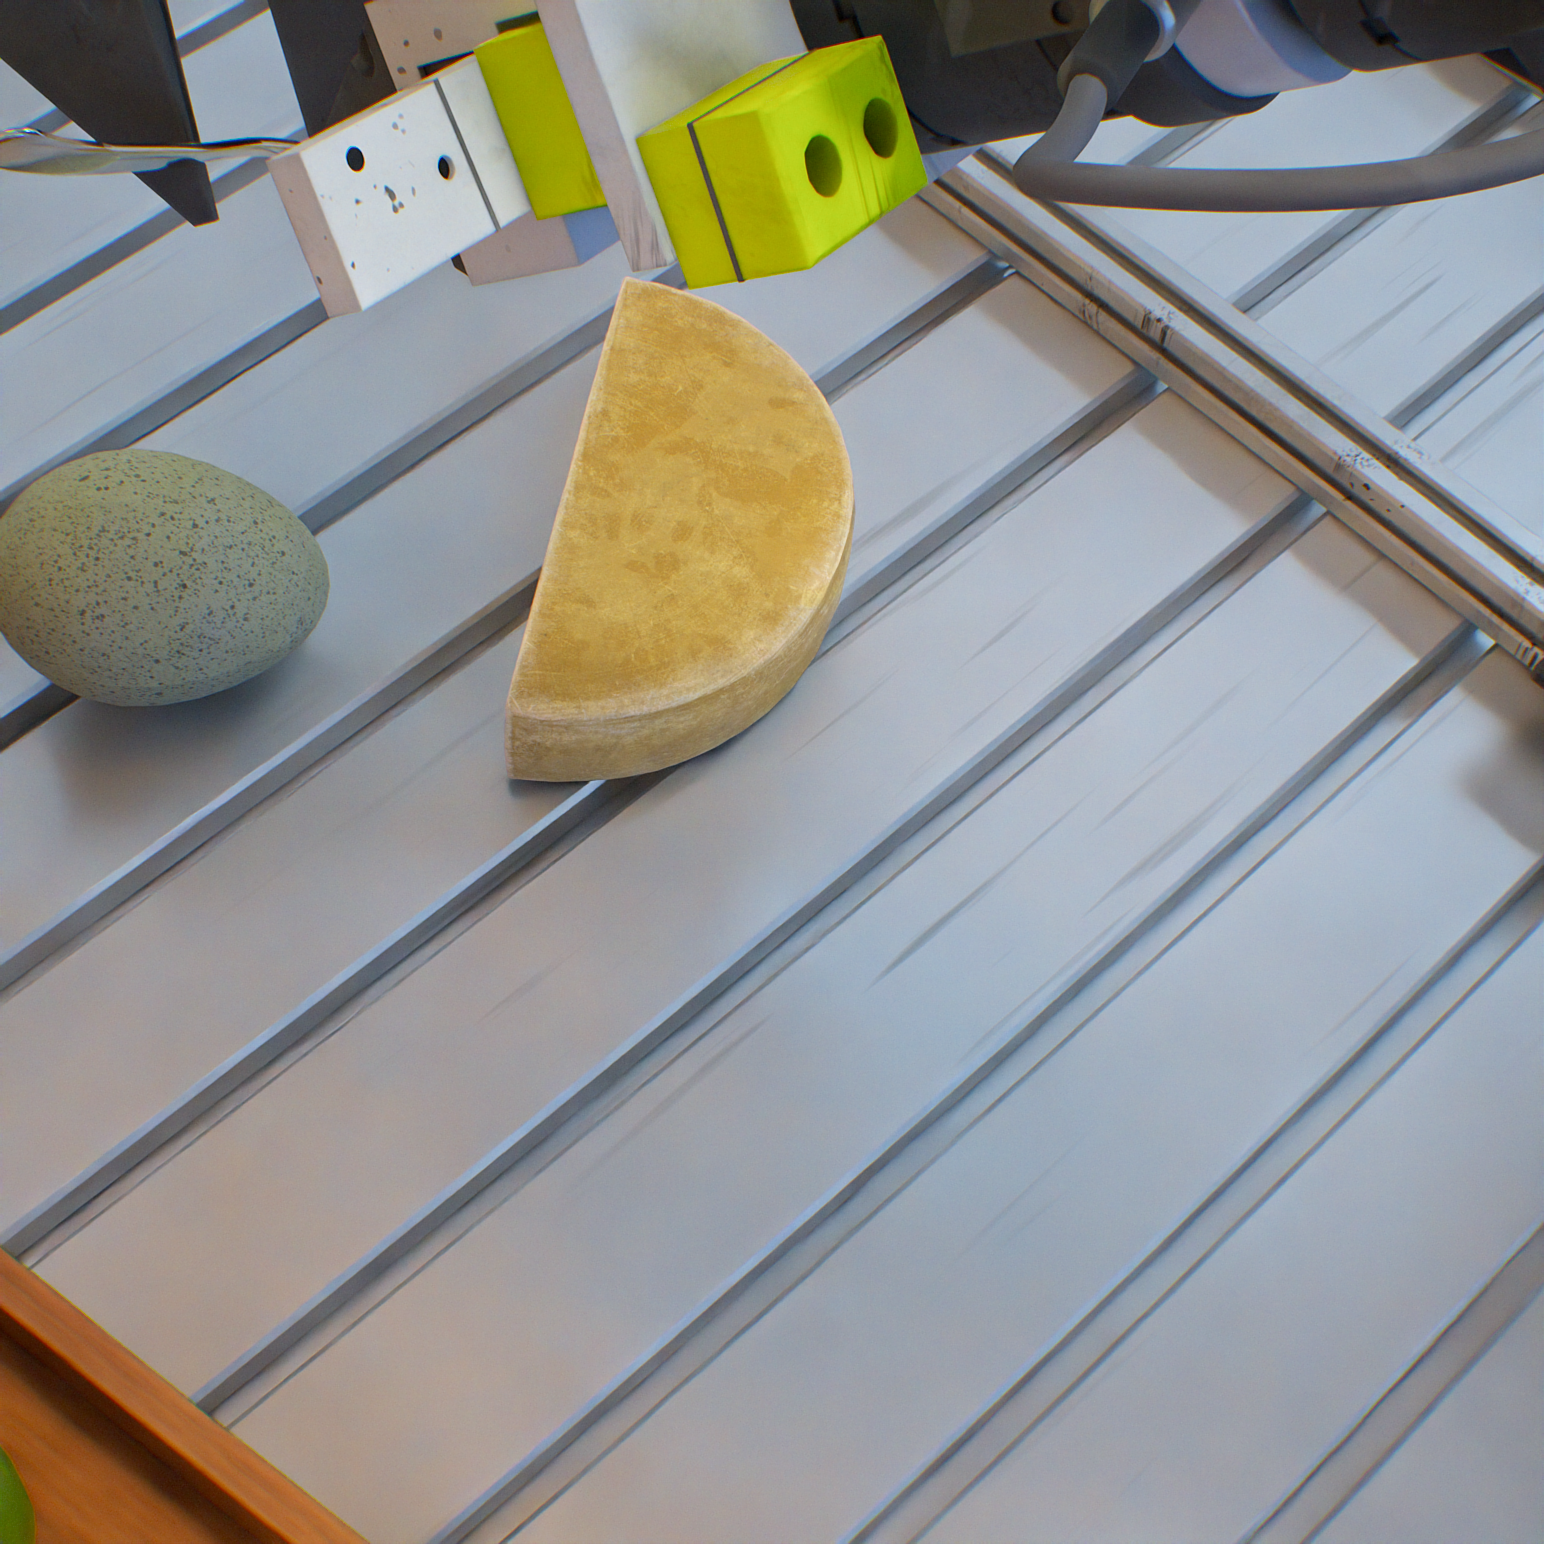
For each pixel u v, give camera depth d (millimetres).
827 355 663
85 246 677
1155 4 289
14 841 576
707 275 310
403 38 324
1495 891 581
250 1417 505
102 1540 455
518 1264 525
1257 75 310
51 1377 471
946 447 647
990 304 675
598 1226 530
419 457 653
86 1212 540
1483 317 679
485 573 621
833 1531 496
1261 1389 514
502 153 315
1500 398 664
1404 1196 539
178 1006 554
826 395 671
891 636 615
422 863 576
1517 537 612
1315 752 600
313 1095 544
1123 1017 560
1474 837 589
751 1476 502
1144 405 659
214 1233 526
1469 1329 535
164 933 564
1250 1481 504
